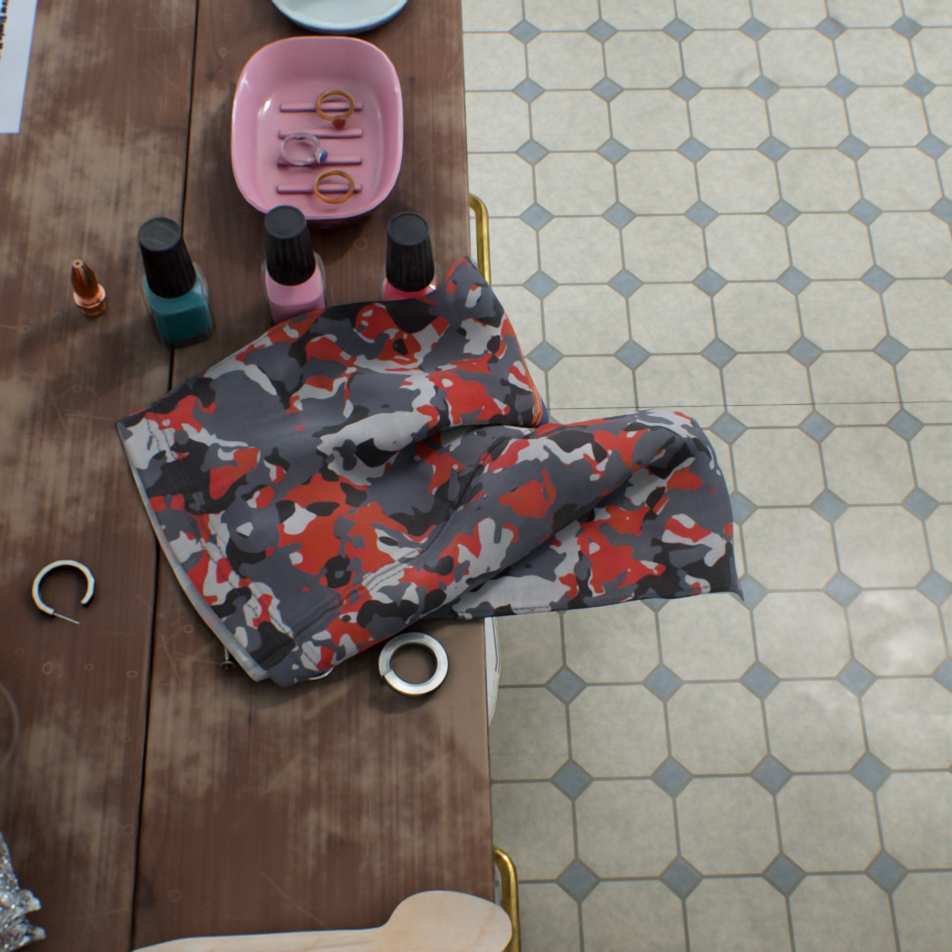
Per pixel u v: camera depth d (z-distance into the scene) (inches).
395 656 27.27
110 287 30.86
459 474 28.29
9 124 32.77
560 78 77.64
